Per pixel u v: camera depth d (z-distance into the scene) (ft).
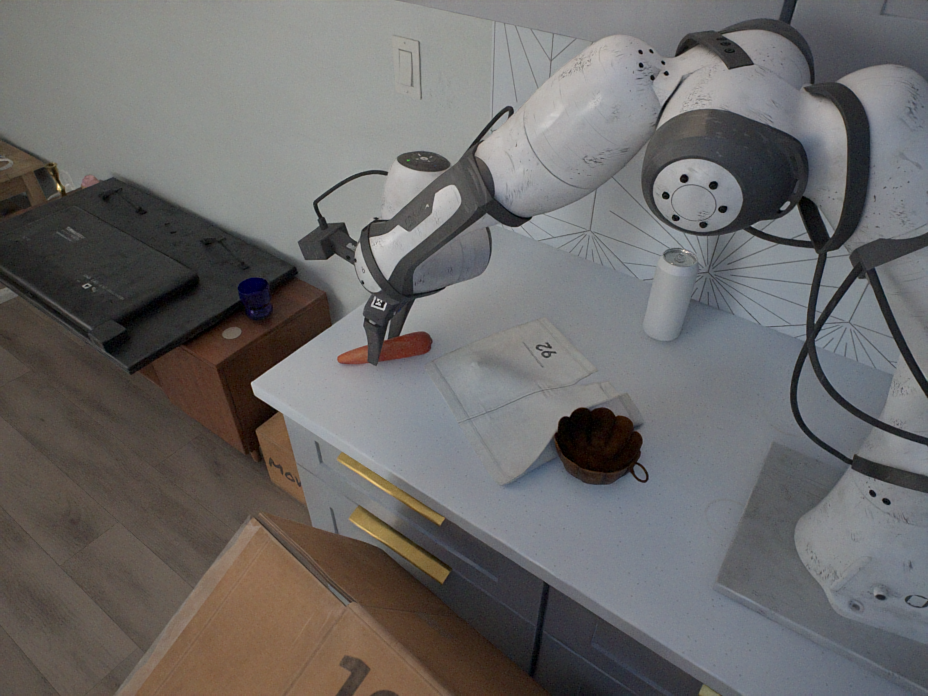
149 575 5.917
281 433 6.141
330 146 5.345
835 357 3.659
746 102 1.597
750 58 1.679
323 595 2.388
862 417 1.841
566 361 3.610
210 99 5.996
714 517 2.868
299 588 2.432
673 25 2.255
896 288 1.761
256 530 2.595
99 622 5.588
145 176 7.586
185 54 5.855
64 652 5.397
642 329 3.833
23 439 7.106
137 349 5.512
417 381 3.496
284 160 5.820
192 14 5.496
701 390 3.457
